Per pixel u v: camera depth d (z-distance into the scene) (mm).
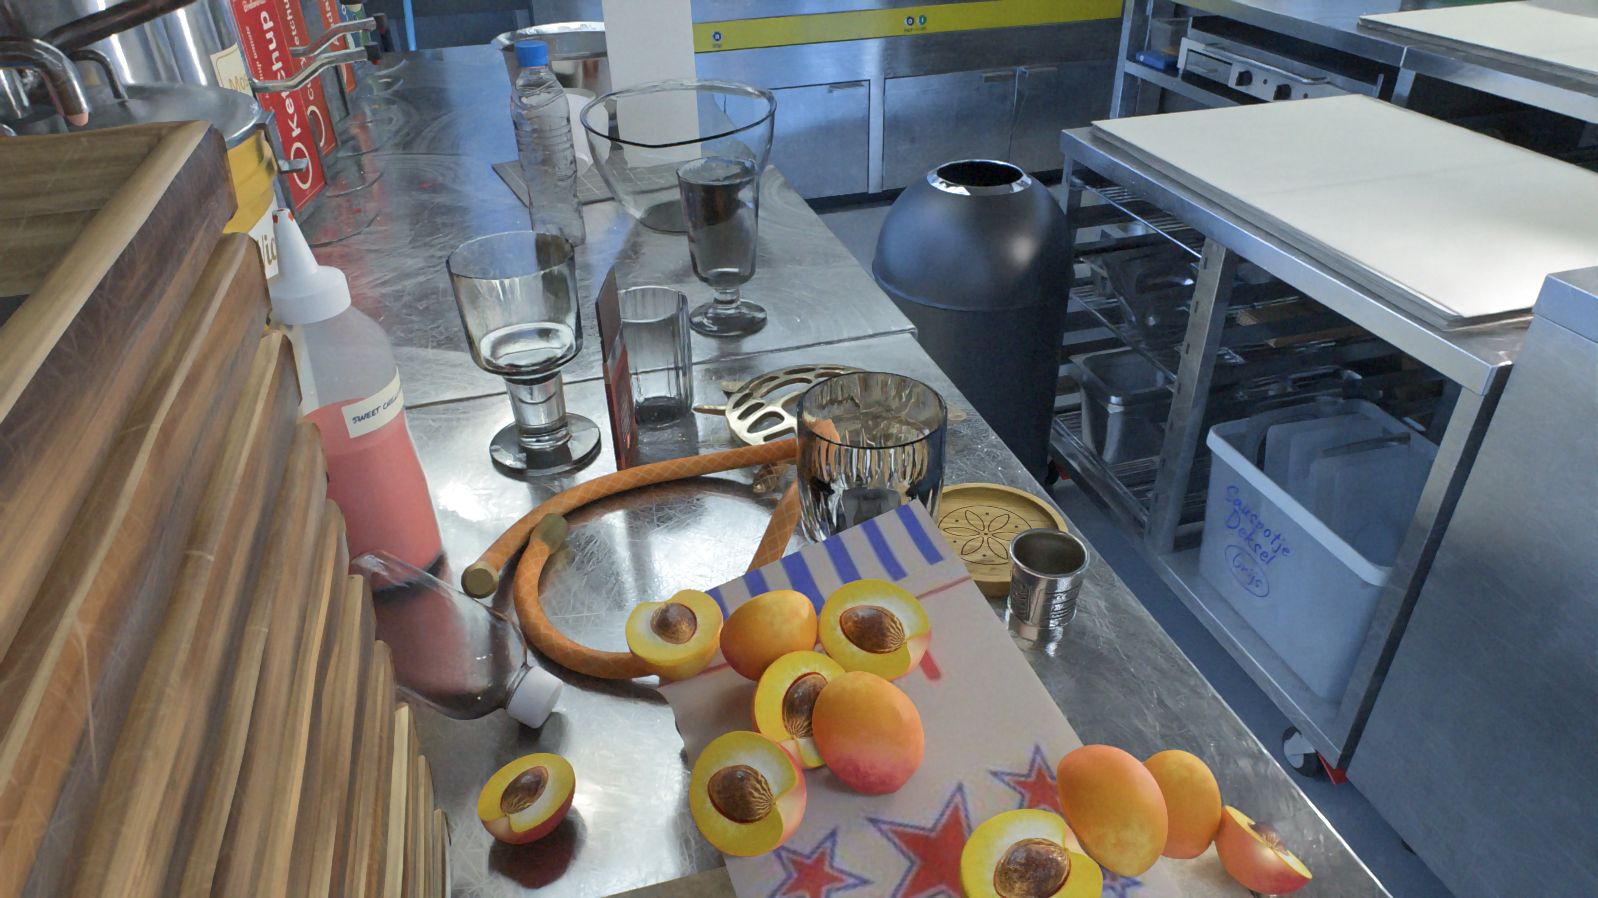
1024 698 445
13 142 283
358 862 327
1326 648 1651
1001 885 347
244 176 638
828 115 3590
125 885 169
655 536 712
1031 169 3928
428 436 829
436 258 1149
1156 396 1953
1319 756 1550
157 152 270
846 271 1093
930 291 1774
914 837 392
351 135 1567
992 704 443
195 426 241
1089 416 2040
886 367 911
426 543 670
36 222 284
